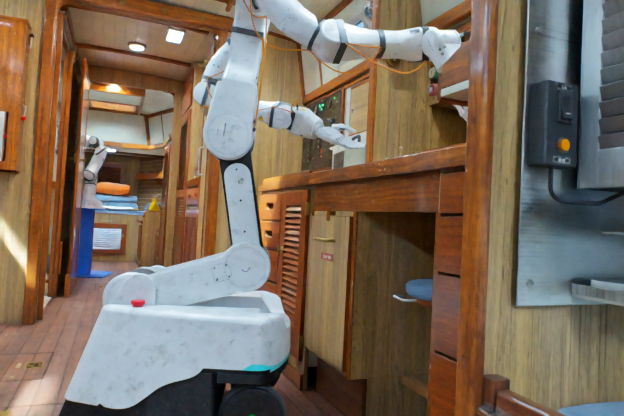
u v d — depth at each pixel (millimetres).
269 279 2341
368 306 1582
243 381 1363
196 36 3574
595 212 707
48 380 1884
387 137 2046
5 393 1732
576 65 697
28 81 2787
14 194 2755
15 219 2755
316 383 1910
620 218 726
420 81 2110
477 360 636
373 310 1588
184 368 1360
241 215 1583
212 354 1367
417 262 1653
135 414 1341
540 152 640
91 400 1379
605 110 647
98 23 3460
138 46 3817
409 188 1310
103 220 6250
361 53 1438
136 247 6393
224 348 1369
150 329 1390
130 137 6270
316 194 1909
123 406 1350
